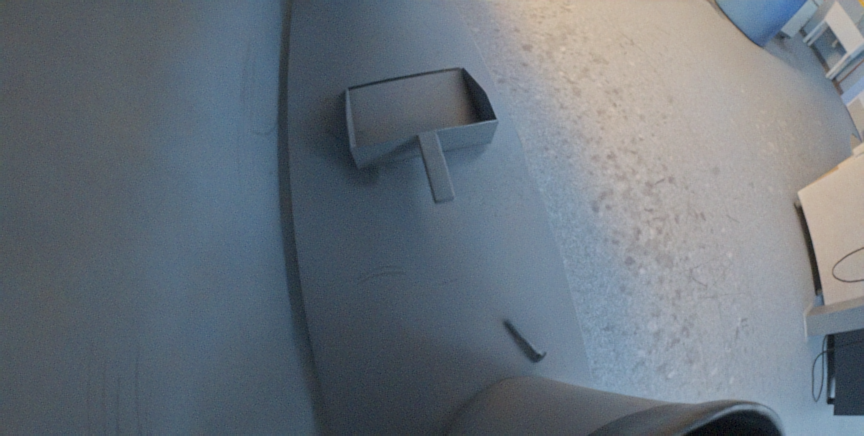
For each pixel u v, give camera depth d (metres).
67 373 0.082
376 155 0.473
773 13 0.770
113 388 0.114
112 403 0.108
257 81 0.478
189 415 0.176
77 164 0.118
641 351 0.597
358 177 0.503
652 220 0.693
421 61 0.579
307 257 0.464
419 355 0.423
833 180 0.468
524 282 0.453
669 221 0.692
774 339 0.571
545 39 0.874
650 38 0.921
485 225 0.479
